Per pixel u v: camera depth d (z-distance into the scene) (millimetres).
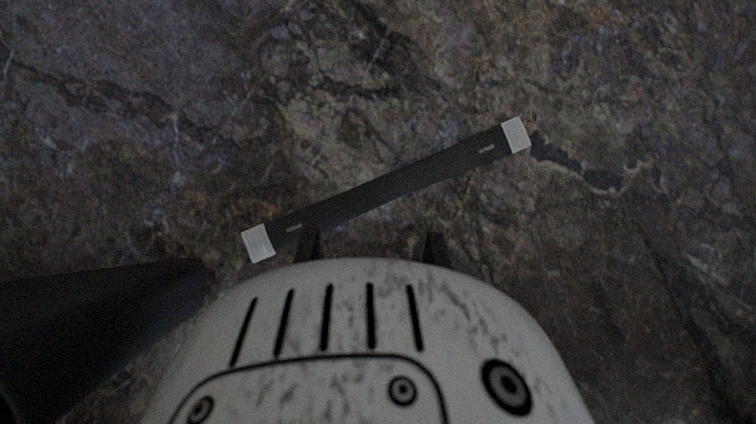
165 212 126
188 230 126
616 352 135
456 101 130
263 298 56
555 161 132
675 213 135
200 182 126
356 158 129
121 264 125
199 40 125
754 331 137
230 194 127
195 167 126
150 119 125
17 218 123
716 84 134
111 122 124
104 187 125
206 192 126
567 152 132
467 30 129
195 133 126
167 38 125
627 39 132
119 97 124
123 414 127
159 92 125
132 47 124
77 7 123
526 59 131
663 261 135
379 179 123
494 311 56
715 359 137
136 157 125
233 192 127
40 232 124
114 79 124
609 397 135
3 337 56
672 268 135
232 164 127
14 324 62
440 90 129
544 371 50
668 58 133
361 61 128
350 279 56
